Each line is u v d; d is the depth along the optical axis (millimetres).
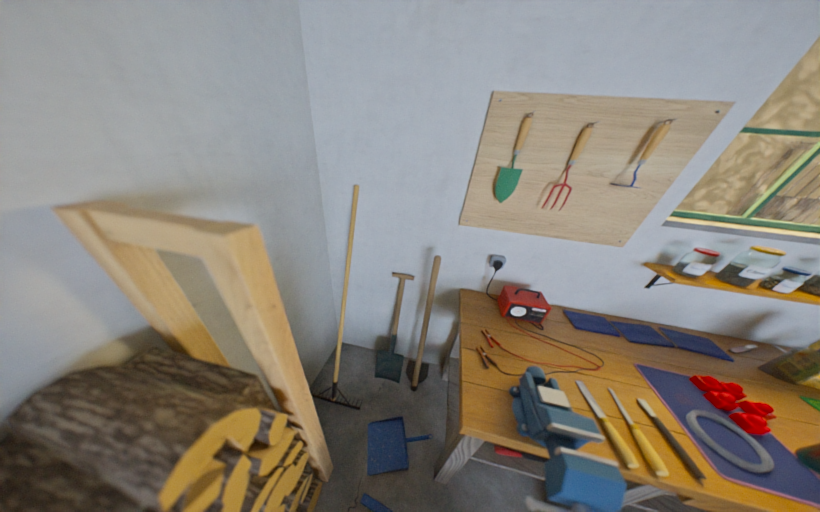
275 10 665
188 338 531
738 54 602
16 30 303
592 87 696
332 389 1317
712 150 715
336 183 1058
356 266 1318
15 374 359
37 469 319
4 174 316
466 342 878
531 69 704
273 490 549
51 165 351
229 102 592
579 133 751
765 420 637
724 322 1017
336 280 1420
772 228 859
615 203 839
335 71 819
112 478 300
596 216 877
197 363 482
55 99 343
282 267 939
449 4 666
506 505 1029
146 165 459
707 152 720
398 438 1229
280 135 782
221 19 535
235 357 794
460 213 1007
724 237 837
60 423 329
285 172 842
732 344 990
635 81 670
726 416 688
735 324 1011
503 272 1125
